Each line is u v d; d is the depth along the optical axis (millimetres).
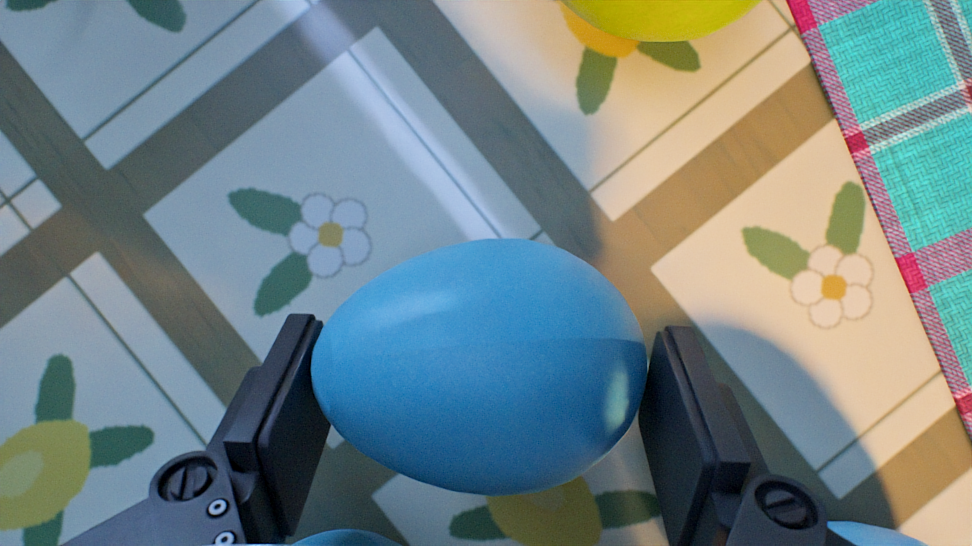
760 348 172
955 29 171
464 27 172
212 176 171
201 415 171
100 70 171
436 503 171
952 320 171
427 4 174
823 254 172
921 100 171
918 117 171
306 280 171
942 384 172
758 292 172
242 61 172
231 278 171
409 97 172
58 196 173
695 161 174
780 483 99
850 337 172
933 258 171
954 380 170
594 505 171
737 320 172
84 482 170
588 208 174
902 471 174
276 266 171
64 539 170
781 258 172
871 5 171
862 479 172
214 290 171
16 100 173
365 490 173
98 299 171
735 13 138
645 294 174
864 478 172
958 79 171
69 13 171
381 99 172
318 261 171
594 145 172
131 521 98
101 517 170
